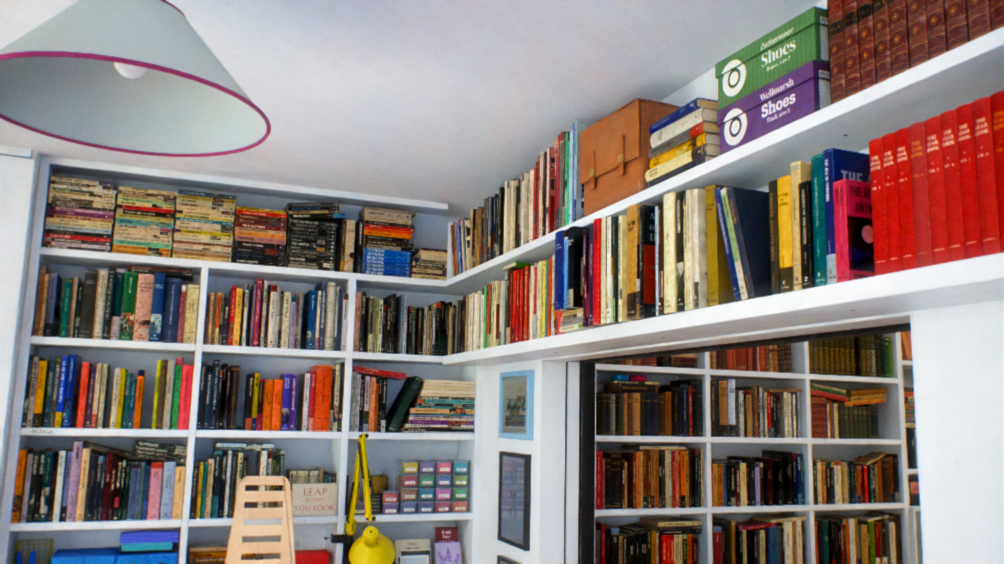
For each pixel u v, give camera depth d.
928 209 1.257
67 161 3.000
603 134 2.253
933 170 1.249
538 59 2.076
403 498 3.304
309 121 2.559
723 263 1.737
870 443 4.198
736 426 3.932
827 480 4.084
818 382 4.411
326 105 2.422
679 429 3.817
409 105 2.407
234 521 2.886
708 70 2.118
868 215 1.425
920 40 1.294
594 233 2.154
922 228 1.259
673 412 3.814
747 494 3.904
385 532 3.458
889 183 1.325
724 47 1.986
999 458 1.301
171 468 2.998
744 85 1.704
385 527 3.461
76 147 2.870
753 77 1.680
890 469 4.246
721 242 1.743
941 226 1.230
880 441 4.224
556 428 2.927
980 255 1.167
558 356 2.795
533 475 2.931
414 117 2.504
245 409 3.189
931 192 1.250
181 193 3.139
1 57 1.327
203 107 1.756
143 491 2.963
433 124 2.561
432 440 3.585
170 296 3.094
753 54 1.680
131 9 1.468
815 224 1.477
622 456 3.796
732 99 1.736
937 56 1.261
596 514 3.585
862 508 4.124
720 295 1.723
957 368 1.383
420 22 1.894
